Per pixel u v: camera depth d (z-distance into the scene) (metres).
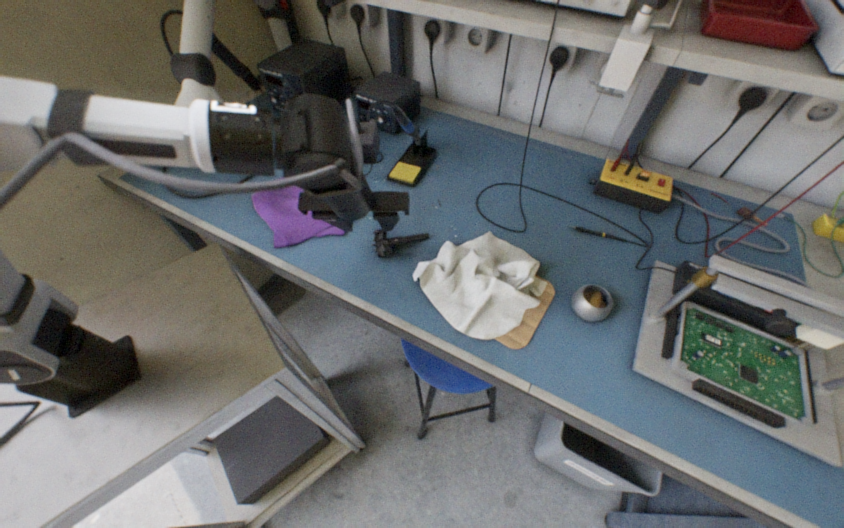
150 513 1.091
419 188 0.788
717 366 0.507
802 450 0.460
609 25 0.521
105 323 0.544
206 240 1.195
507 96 0.958
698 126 0.794
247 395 0.489
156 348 0.520
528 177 0.818
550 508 1.114
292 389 0.581
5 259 0.330
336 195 0.339
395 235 0.698
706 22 0.488
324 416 0.765
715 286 0.458
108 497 0.437
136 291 0.581
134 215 0.956
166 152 0.259
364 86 0.885
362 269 0.644
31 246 0.786
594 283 0.632
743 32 0.474
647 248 0.686
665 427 0.482
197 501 1.112
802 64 0.444
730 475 0.448
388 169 0.829
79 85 0.754
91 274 0.917
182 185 0.218
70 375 0.426
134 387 0.484
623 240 0.692
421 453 1.206
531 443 1.230
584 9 0.535
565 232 0.710
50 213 0.793
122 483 0.436
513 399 1.323
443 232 0.705
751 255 0.679
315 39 1.128
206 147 0.259
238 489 0.930
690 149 0.836
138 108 0.255
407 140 0.905
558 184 0.804
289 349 0.991
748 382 0.493
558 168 0.841
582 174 0.828
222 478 1.028
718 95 0.736
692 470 0.452
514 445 1.226
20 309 0.345
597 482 1.015
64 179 0.792
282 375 0.516
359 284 0.623
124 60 0.806
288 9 1.044
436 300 0.597
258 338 0.532
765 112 0.719
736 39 0.482
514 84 0.925
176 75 0.623
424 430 1.168
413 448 1.215
